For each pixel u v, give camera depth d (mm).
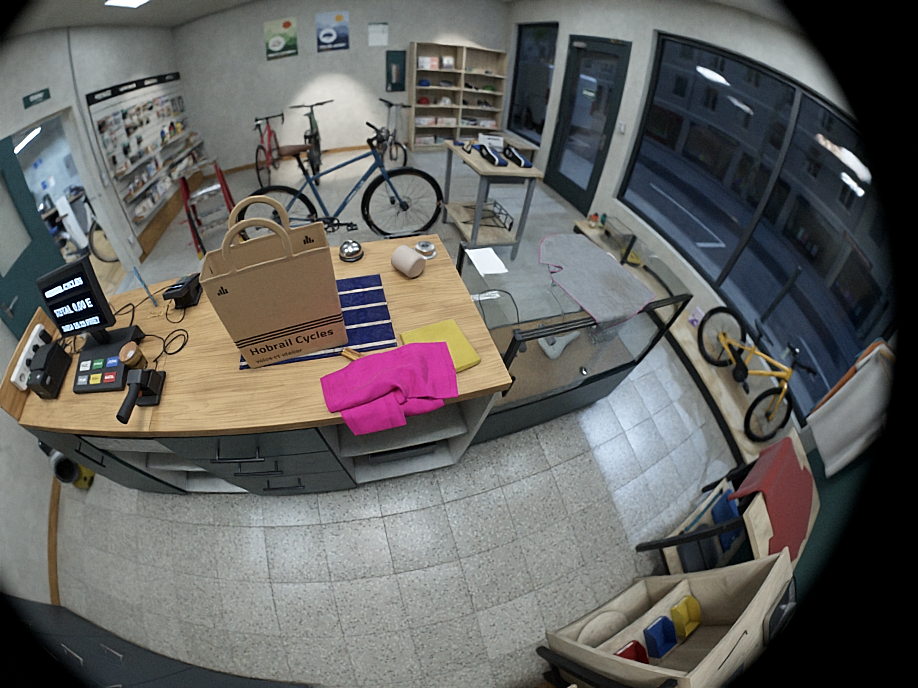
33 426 438
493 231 2453
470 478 1341
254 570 952
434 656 705
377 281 924
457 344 757
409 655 712
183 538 980
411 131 4430
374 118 4351
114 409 568
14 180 603
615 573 874
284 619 796
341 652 707
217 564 930
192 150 3692
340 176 3835
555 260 969
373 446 985
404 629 814
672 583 565
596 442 1418
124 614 502
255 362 690
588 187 3068
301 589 923
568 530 1099
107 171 1807
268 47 2985
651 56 1445
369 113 4266
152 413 585
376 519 1200
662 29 1111
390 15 3014
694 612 344
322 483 1076
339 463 898
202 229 2455
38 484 672
